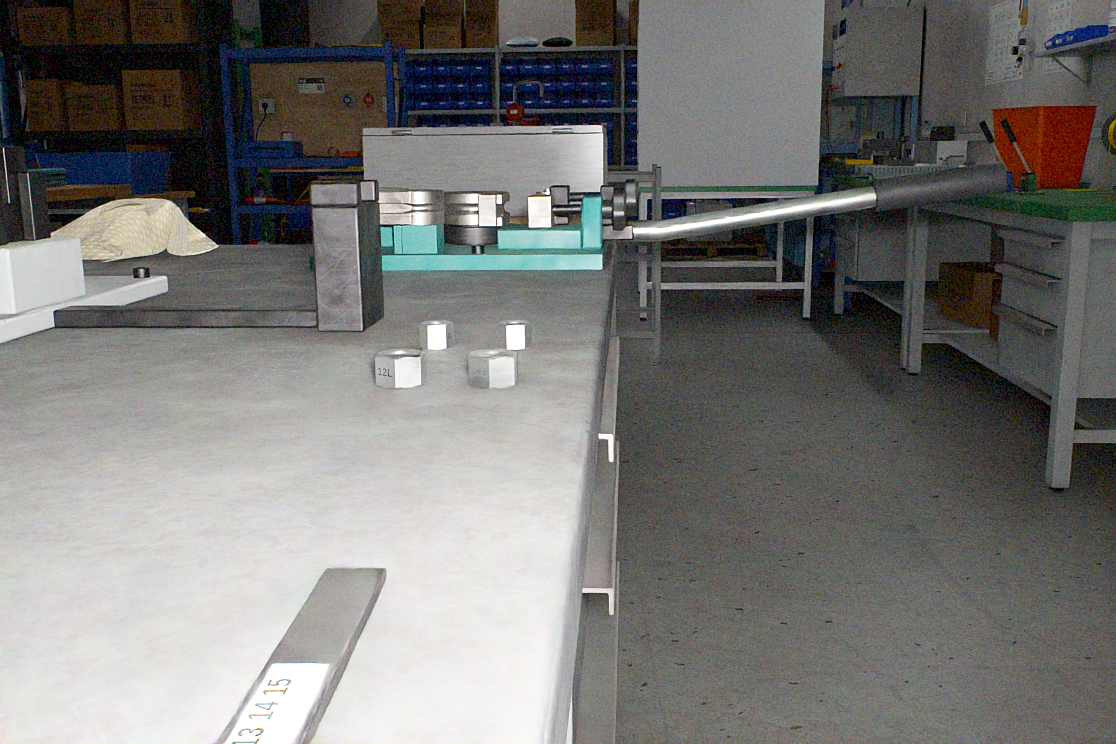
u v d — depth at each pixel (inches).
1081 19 187.12
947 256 224.38
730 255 382.24
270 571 11.49
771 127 231.77
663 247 382.28
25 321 26.49
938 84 273.78
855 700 75.30
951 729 71.43
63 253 28.64
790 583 95.63
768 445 140.05
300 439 16.77
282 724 7.98
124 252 45.04
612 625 43.80
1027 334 127.56
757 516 113.11
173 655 9.59
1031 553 102.07
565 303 31.32
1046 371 121.73
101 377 21.60
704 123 232.40
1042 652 82.13
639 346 211.29
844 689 76.85
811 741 70.16
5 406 19.18
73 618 10.38
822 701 75.21
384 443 16.49
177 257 46.48
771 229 349.58
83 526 12.94
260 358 23.42
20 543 12.40
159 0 242.45
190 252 47.26
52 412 18.70
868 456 134.60
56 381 21.26
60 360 23.43
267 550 12.10
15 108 247.52
